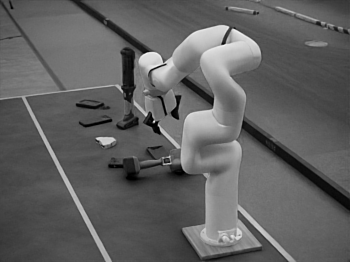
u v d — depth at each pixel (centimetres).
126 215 234.5
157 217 232.8
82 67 718.9
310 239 379.1
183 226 226.6
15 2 1099.2
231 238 210.0
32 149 291.3
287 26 888.3
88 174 266.5
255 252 210.1
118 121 314.1
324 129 537.8
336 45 791.3
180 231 223.5
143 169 270.1
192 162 200.2
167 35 848.6
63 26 912.7
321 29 870.8
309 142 513.0
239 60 189.0
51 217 233.8
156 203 242.5
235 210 211.1
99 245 215.7
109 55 762.8
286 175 459.1
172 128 545.7
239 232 217.2
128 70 305.6
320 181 438.2
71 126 316.6
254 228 224.3
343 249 367.8
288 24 899.7
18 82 675.3
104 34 861.2
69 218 233.0
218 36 197.9
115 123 319.2
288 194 432.4
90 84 661.3
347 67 703.4
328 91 628.5
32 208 240.2
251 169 469.4
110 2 1071.3
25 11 1022.4
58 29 896.1
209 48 196.7
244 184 447.5
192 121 194.8
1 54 782.6
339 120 556.2
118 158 276.6
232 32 198.6
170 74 219.6
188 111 582.9
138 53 768.3
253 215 407.4
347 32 846.8
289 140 517.5
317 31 860.1
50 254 210.9
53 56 764.9
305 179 452.5
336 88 636.8
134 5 1042.3
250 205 419.6
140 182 259.0
